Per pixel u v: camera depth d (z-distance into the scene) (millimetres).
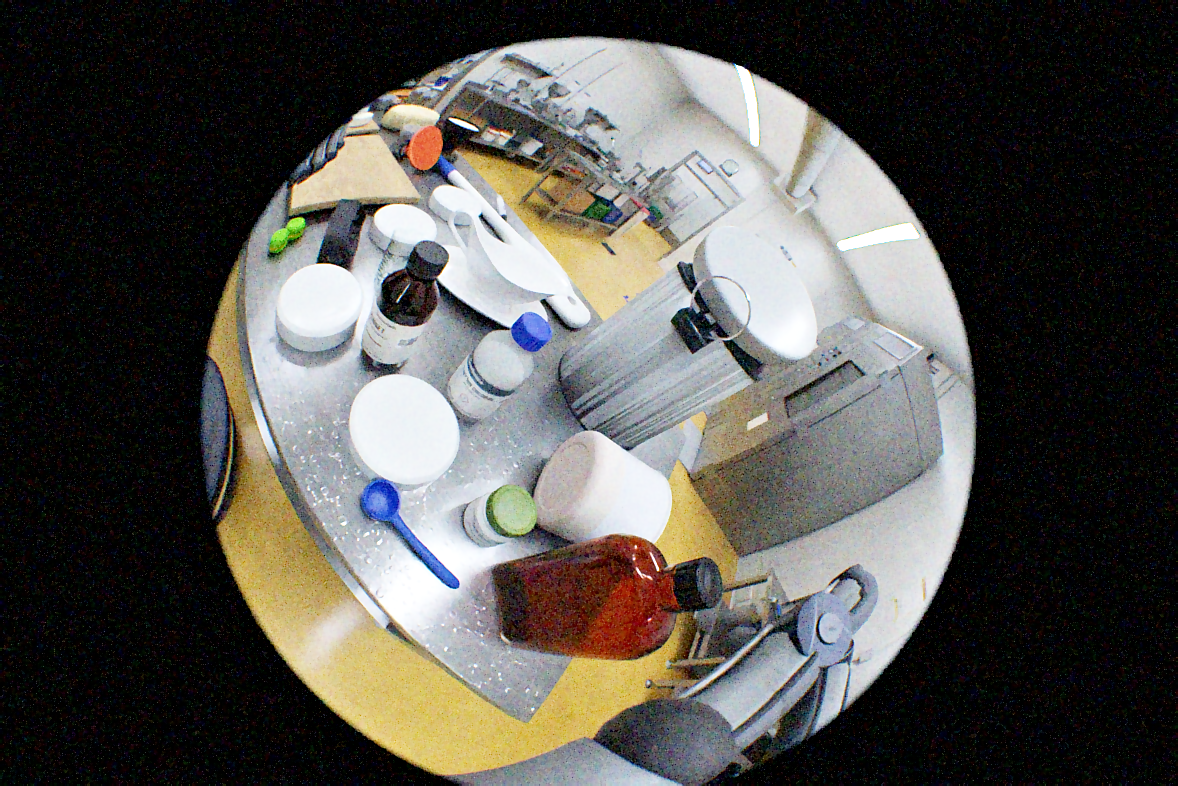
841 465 1925
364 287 316
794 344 340
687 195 7783
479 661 232
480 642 244
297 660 412
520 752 732
